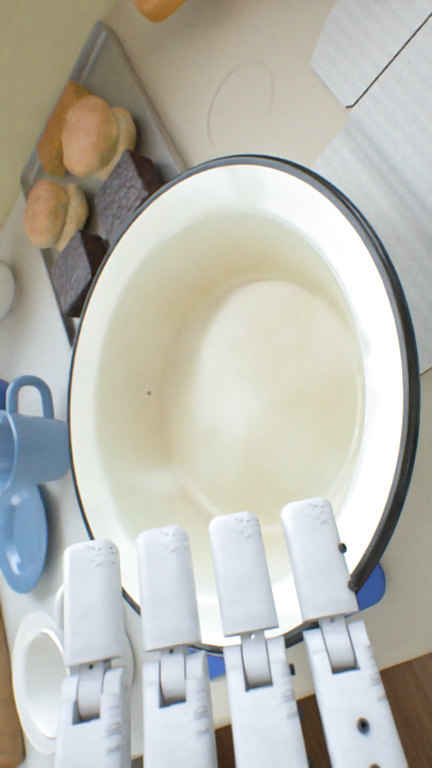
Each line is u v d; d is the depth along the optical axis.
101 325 0.382
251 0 0.375
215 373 0.369
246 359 0.349
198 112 0.408
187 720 0.113
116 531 0.351
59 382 0.535
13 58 0.524
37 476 0.478
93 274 0.447
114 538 0.350
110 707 0.117
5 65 0.526
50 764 0.497
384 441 0.216
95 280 0.379
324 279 0.288
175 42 0.436
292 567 0.132
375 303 0.223
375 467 0.219
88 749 0.112
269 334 0.336
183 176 0.316
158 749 0.110
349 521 0.228
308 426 0.310
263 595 0.127
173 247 0.346
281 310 0.331
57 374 0.539
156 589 0.129
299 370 0.318
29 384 0.503
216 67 0.397
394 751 0.105
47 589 0.524
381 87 0.292
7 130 0.580
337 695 0.113
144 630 0.126
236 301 0.359
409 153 0.278
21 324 0.609
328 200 0.241
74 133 0.444
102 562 0.134
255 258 0.333
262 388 0.337
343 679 0.114
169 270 0.362
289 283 0.327
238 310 0.357
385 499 0.212
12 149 0.600
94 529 0.361
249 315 0.350
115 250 0.365
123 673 0.125
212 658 0.354
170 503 0.368
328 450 0.299
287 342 0.326
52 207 0.478
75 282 0.464
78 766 0.110
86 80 0.535
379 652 0.273
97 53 0.522
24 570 0.542
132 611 0.424
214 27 0.402
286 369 0.325
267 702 0.113
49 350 0.556
